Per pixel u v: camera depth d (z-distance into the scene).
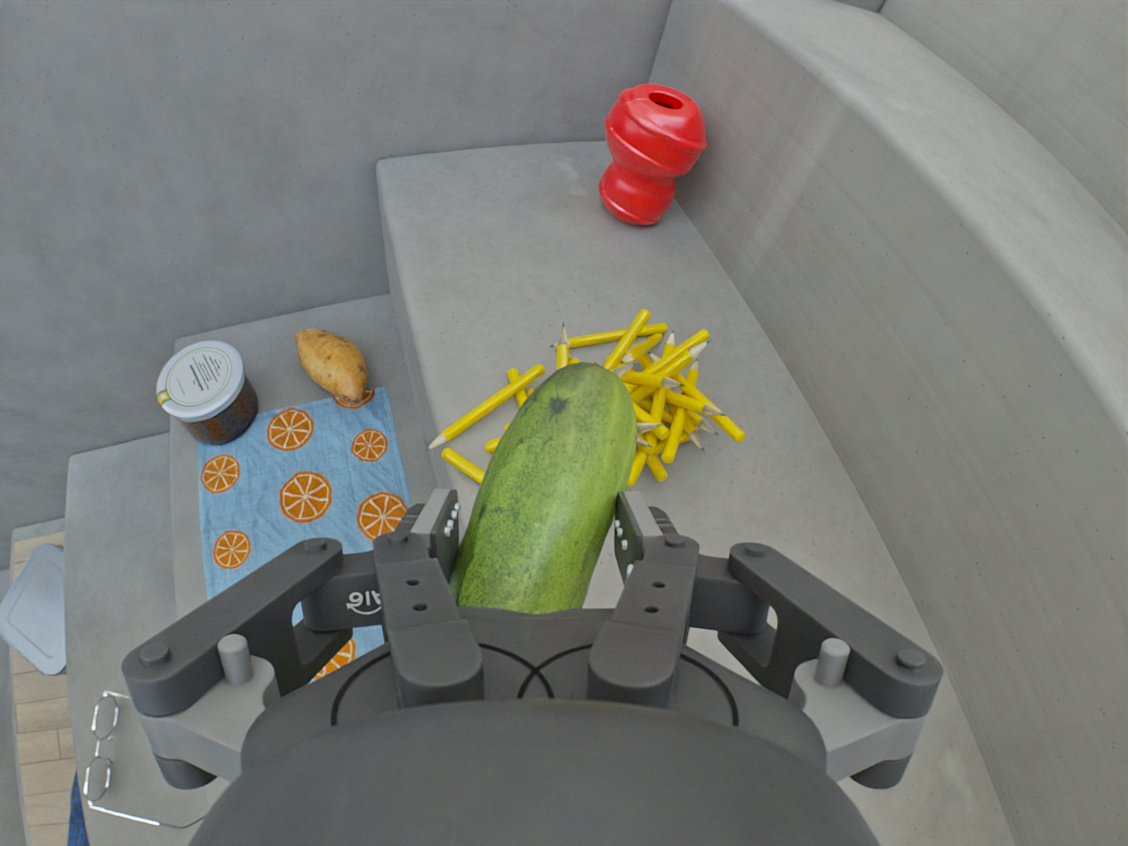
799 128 0.312
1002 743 0.238
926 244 0.251
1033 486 0.216
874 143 0.263
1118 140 0.276
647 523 0.140
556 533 0.150
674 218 0.454
